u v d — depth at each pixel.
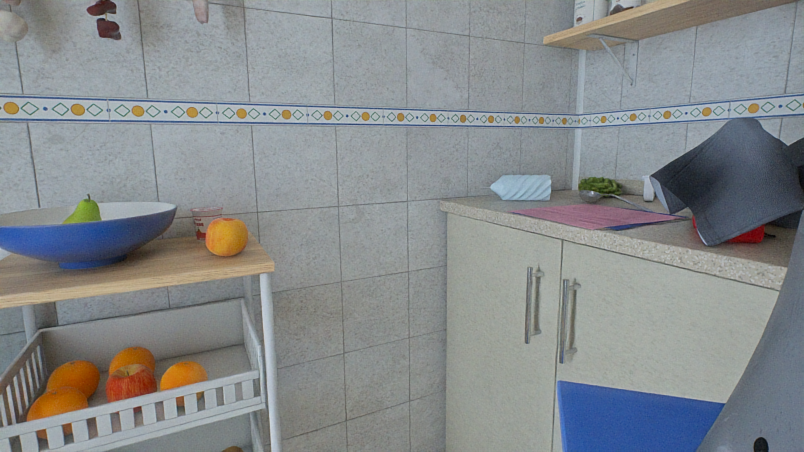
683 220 0.821
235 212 0.980
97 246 0.633
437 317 1.277
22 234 0.588
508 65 1.265
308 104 1.020
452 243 1.194
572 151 1.431
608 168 1.338
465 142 1.235
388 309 1.198
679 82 1.127
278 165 1.008
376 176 1.125
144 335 0.894
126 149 0.869
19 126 0.789
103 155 0.853
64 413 0.630
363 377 1.192
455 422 1.260
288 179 1.023
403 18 1.097
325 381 1.142
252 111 0.965
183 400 0.727
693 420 0.306
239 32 0.931
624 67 1.262
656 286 0.672
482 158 1.270
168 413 0.691
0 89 0.770
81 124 0.830
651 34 1.153
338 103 1.052
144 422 0.677
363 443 1.223
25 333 0.836
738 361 0.578
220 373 0.860
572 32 1.155
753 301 0.556
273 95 0.981
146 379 0.735
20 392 0.700
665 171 0.718
